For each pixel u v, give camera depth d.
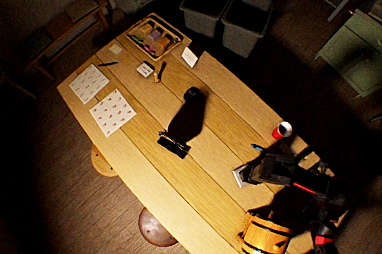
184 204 0.900
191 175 0.937
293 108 1.804
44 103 1.877
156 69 1.100
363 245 1.408
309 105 1.811
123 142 0.987
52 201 1.591
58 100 1.880
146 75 1.071
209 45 1.338
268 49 1.999
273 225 0.647
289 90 1.858
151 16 1.222
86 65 1.126
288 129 0.902
